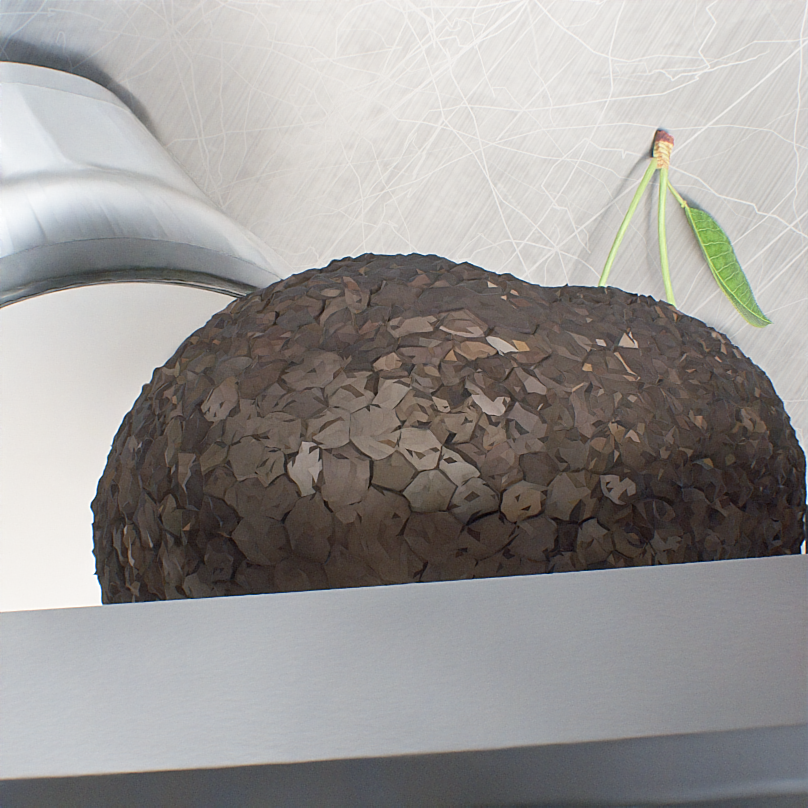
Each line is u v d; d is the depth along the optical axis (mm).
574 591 114
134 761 98
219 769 96
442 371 152
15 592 278
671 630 108
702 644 106
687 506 157
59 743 100
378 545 149
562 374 154
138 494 163
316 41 348
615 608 111
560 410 153
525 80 364
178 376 164
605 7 362
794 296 408
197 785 96
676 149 381
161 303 263
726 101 380
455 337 154
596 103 371
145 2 335
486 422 150
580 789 95
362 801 95
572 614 111
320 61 350
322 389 153
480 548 149
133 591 163
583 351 158
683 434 159
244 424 154
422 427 150
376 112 358
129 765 97
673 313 171
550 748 96
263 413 154
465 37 356
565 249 385
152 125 346
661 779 95
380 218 369
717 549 160
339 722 100
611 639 107
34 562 277
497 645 108
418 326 155
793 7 374
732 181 389
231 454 154
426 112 361
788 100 384
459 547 148
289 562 151
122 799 96
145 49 339
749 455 165
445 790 95
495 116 366
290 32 345
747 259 399
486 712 100
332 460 150
